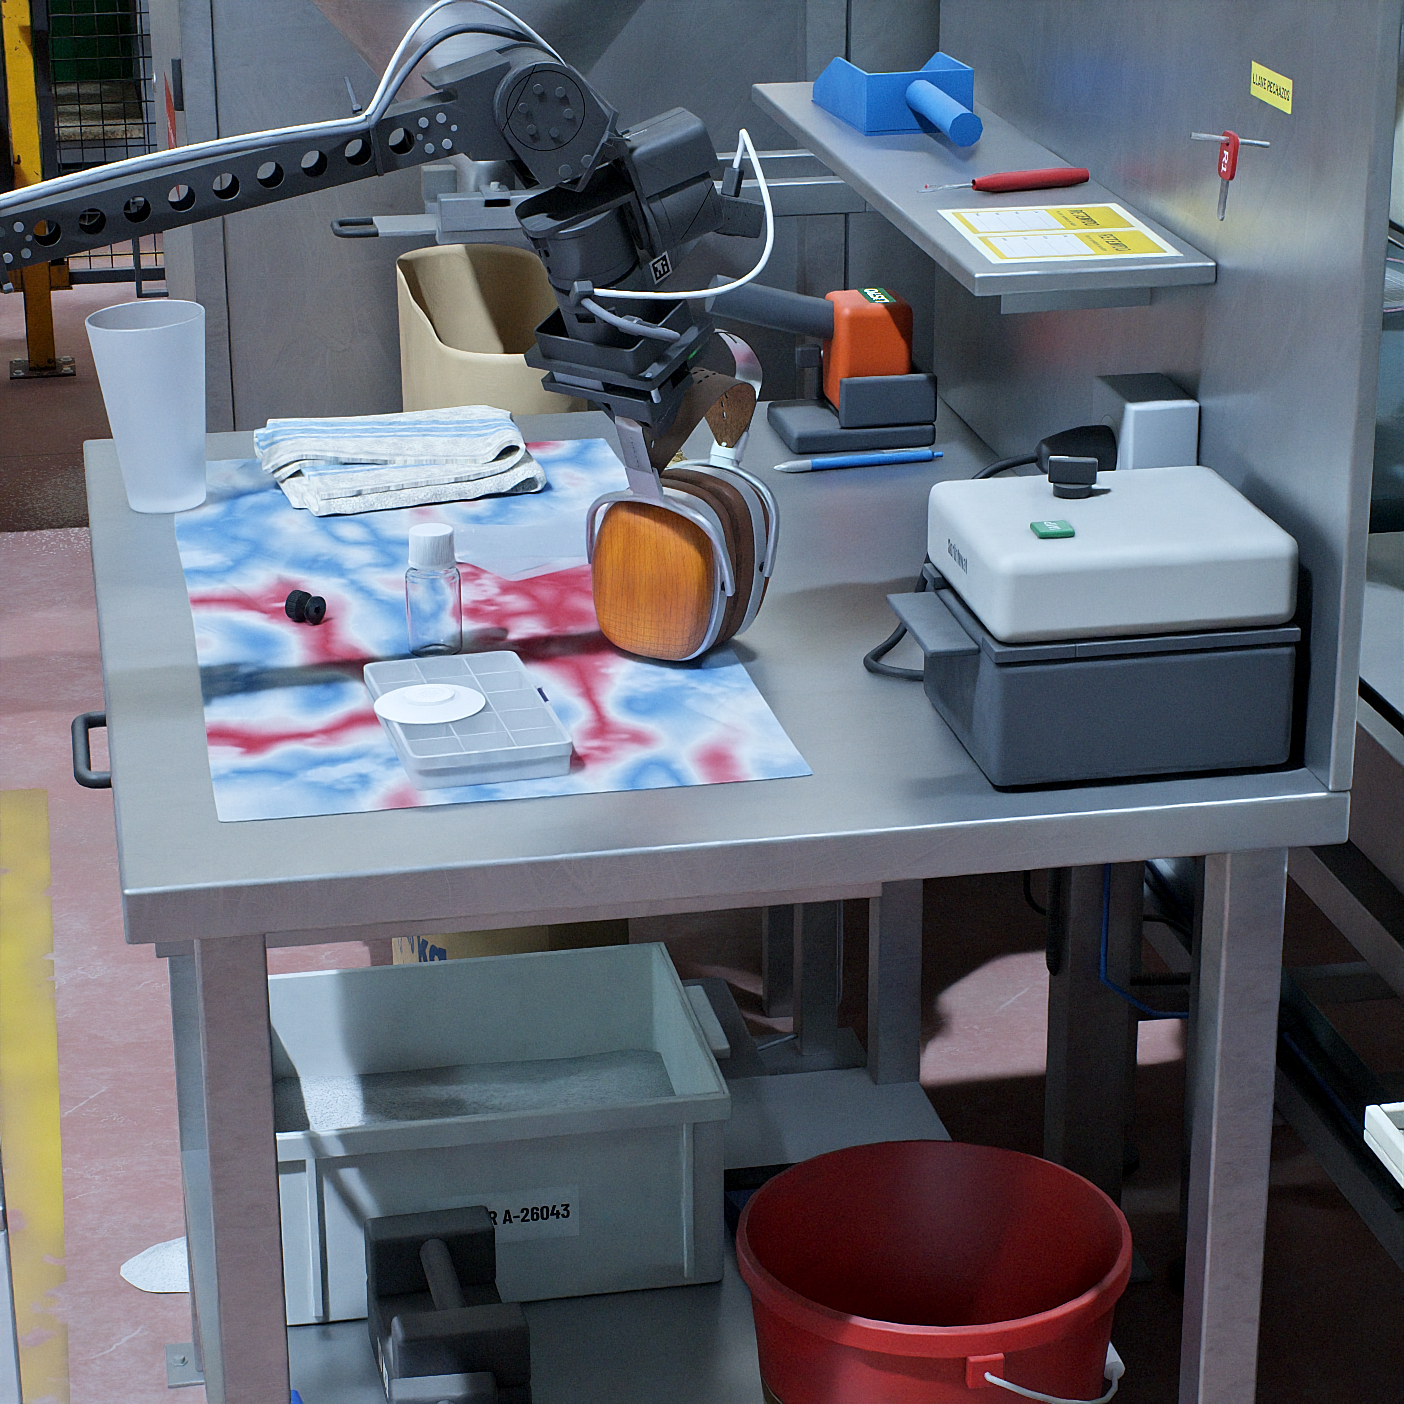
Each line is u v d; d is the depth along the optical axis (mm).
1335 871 2708
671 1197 2690
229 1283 2028
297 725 2150
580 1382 2588
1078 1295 2396
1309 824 2040
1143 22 2275
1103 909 3058
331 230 3319
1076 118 2439
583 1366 2610
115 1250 3232
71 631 4915
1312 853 2744
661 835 1979
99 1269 3198
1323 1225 3266
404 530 2532
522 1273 2688
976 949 3866
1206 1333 2175
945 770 2074
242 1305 2034
